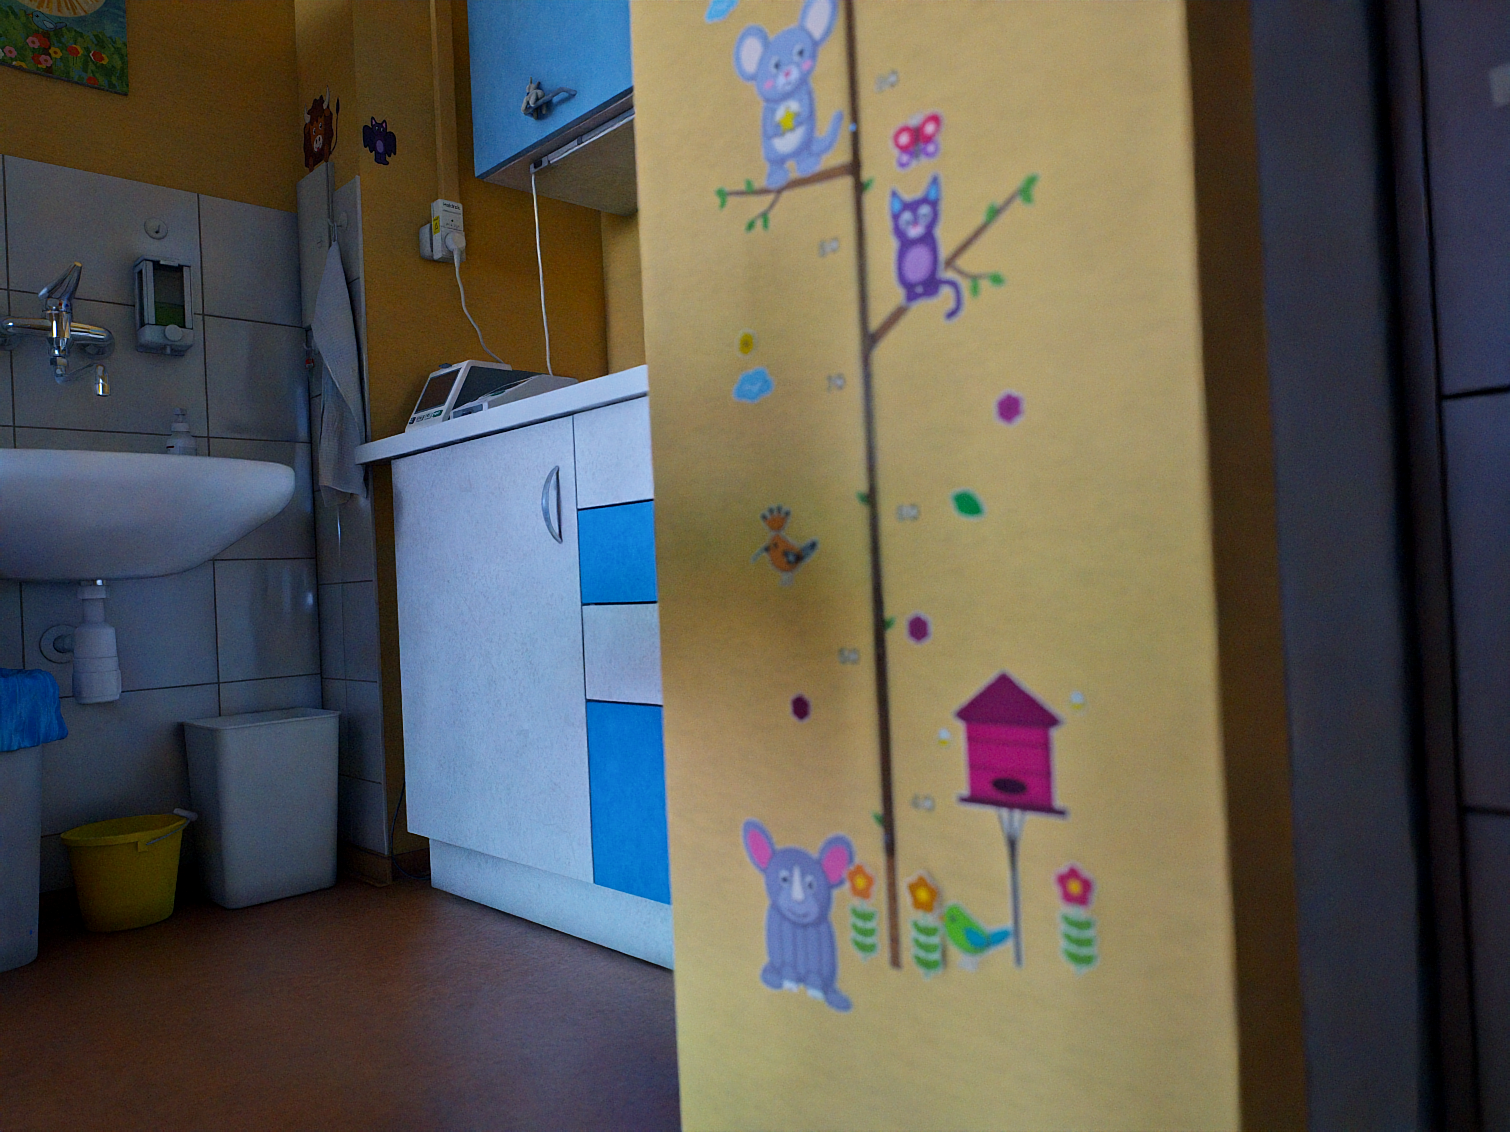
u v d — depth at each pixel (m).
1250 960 0.619
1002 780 0.702
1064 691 0.670
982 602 0.711
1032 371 0.680
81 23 2.077
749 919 0.878
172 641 2.152
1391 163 0.865
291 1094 1.239
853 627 0.791
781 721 0.846
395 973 1.623
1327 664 0.719
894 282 0.755
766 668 0.856
